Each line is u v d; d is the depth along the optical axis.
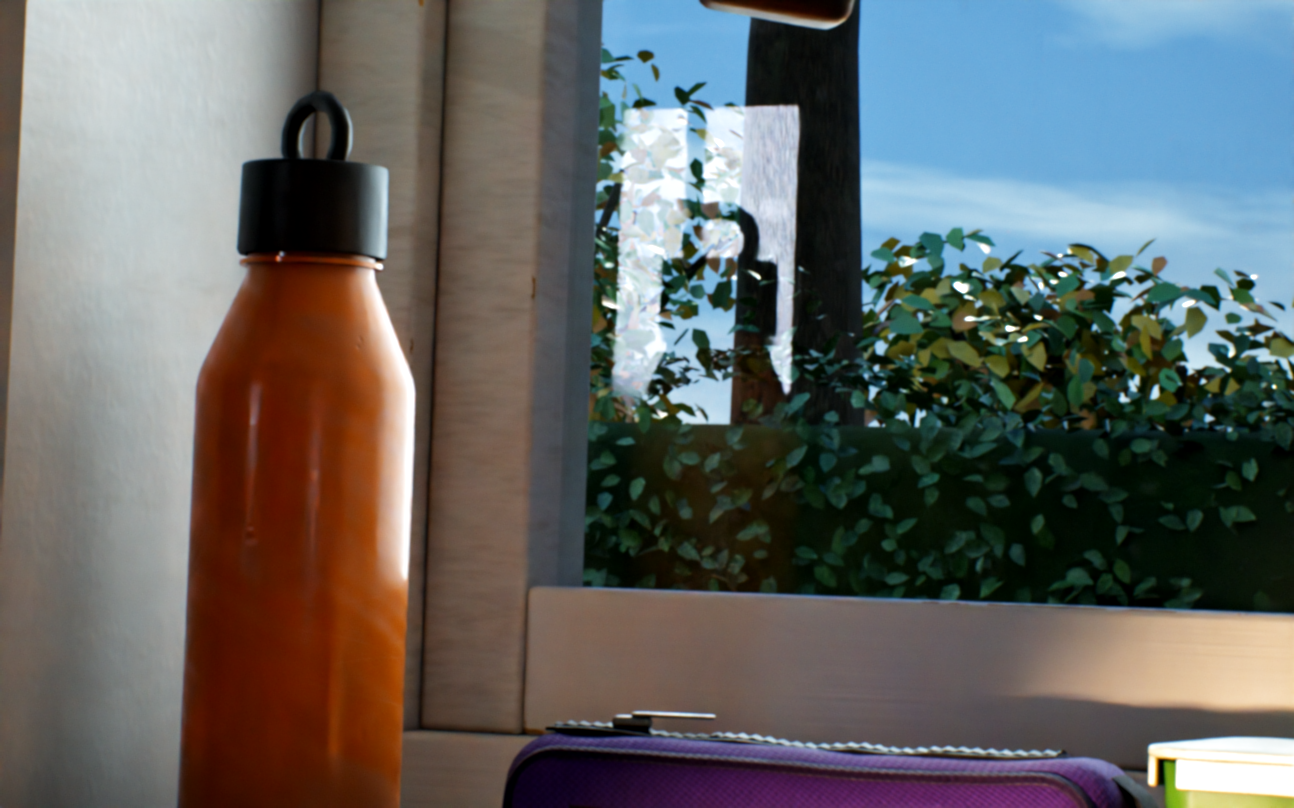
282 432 1.113
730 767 1.054
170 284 1.214
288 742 1.107
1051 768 1.023
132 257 1.192
